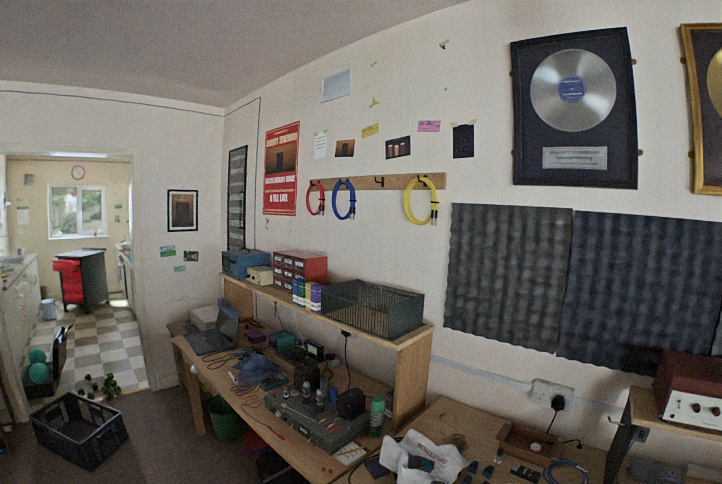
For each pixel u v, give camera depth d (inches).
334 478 33.55
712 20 19.99
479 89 42.95
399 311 43.75
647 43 26.38
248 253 76.27
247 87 83.56
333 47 61.44
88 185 175.09
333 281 67.08
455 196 47.29
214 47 57.92
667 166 27.26
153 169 86.59
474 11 41.60
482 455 34.52
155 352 91.00
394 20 50.10
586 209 34.61
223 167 103.25
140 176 83.04
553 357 38.01
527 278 39.61
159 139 86.62
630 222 30.59
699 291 24.85
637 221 29.79
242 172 92.71
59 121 62.36
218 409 78.09
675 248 26.79
